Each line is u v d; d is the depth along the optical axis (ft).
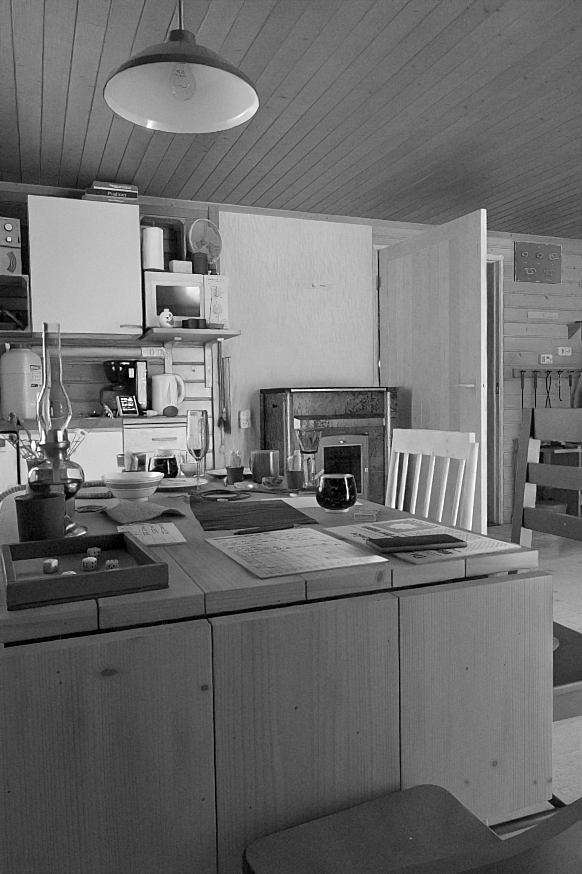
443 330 12.529
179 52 4.021
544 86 8.351
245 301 13.457
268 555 3.204
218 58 4.149
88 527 4.058
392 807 2.702
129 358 12.622
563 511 15.250
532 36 7.183
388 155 10.628
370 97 8.572
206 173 11.324
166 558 3.219
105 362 11.948
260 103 8.691
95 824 2.404
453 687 2.986
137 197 11.563
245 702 2.606
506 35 7.155
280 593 2.753
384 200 13.040
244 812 2.624
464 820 2.611
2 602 2.546
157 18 6.730
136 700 2.442
